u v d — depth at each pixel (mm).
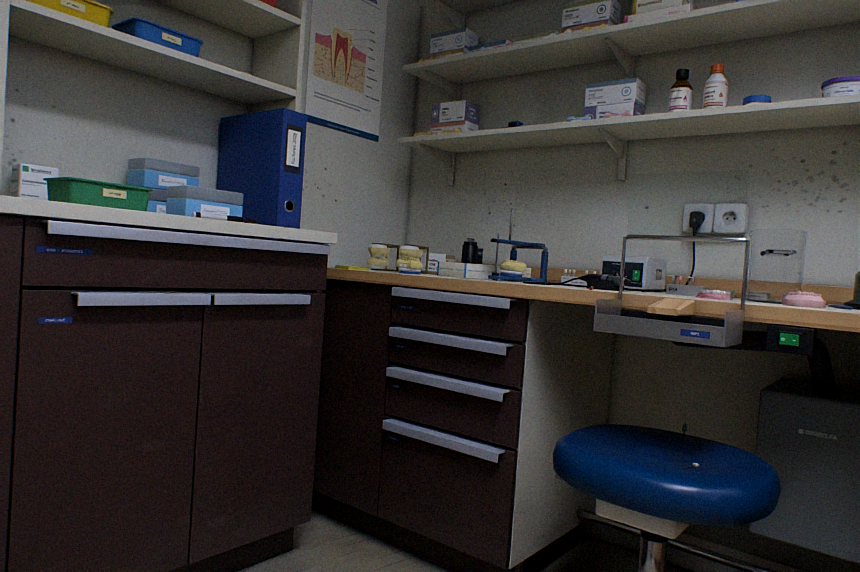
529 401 1552
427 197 2471
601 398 1904
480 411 1579
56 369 1191
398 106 2444
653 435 1367
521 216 2203
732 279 1772
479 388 1542
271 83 1713
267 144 1694
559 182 2114
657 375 1867
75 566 1246
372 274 1790
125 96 1628
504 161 2252
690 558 1818
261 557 1693
